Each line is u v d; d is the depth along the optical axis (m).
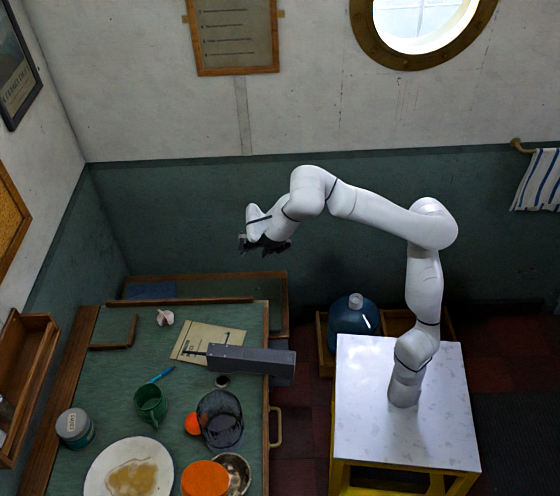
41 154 1.482
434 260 1.179
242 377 1.477
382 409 1.548
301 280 2.296
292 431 2.115
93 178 1.862
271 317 1.958
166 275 2.186
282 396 2.230
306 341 2.426
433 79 1.576
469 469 1.409
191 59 1.527
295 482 1.969
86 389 1.476
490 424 2.082
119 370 1.515
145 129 1.708
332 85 1.590
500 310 2.427
